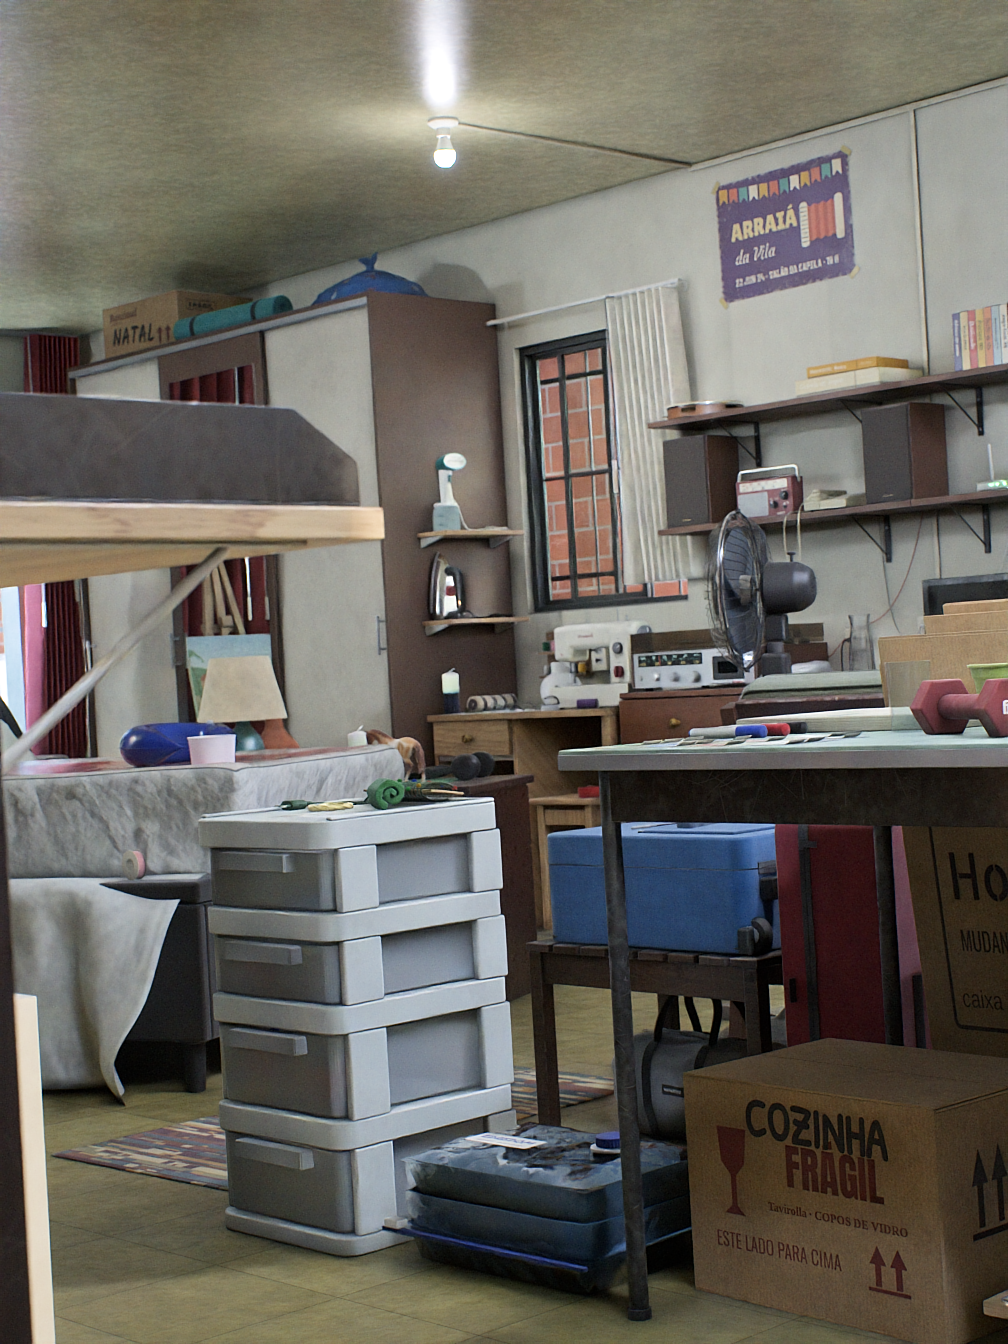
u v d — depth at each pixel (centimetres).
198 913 473.3
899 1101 279.4
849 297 695.3
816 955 359.9
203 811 487.7
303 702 813.5
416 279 845.8
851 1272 285.8
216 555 128.4
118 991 474.2
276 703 594.9
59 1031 485.6
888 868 336.7
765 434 722.5
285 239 825.5
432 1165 327.3
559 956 404.8
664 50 600.5
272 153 691.1
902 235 679.6
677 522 723.5
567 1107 439.3
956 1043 343.0
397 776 560.8
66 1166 411.7
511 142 694.5
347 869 336.3
